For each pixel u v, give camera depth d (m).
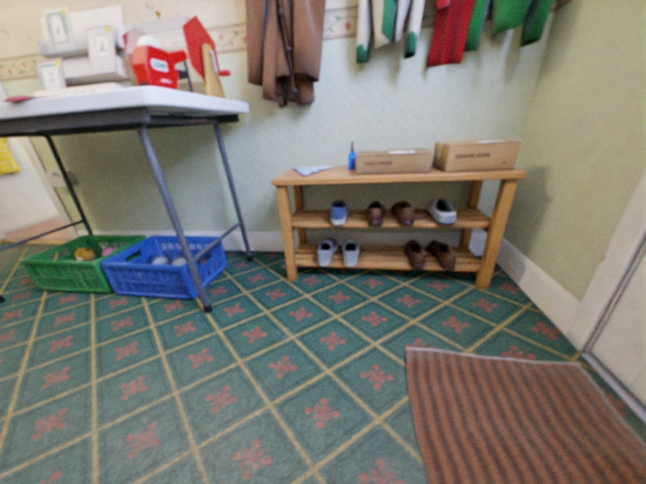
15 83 1.278
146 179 1.392
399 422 0.585
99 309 1.050
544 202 0.891
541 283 0.890
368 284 1.093
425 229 1.257
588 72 0.724
